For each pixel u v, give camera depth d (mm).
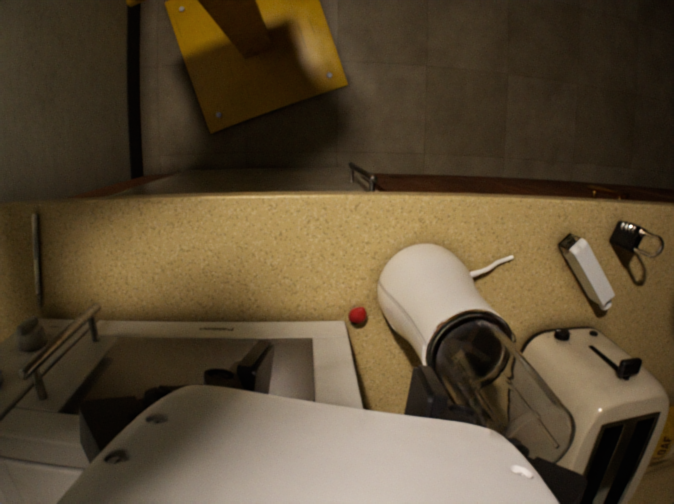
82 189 950
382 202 529
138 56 1232
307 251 539
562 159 1457
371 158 1407
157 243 520
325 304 561
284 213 523
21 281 517
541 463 116
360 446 84
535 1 1284
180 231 518
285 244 534
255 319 560
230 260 534
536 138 1428
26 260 509
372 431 94
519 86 1370
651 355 644
